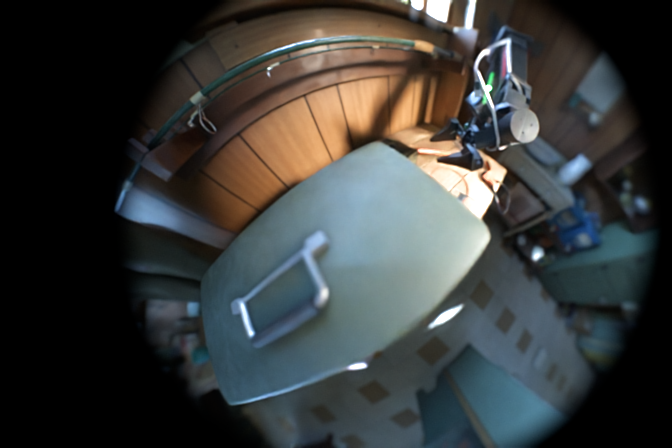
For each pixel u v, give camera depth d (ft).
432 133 1.687
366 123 1.285
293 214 0.341
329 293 0.239
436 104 1.572
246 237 0.304
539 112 1.299
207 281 0.201
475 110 0.461
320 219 0.329
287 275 0.254
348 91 0.848
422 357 2.052
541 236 2.857
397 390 1.558
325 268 0.267
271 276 0.227
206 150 0.311
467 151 0.617
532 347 1.452
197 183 0.362
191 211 0.377
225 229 0.753
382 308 0.226
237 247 0.284
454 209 0.329
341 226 0.317
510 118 0.378
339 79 0.666
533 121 0.315
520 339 1.742
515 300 2.415
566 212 1.427
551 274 1.998
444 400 0.968
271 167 0.879
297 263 0.270
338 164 0.436
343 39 0.248
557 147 1.365
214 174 0.463
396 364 1.990
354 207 0.342
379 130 1.492
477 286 2.848
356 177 0.396
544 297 2.168
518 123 0.364
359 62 0.618
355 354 0.173
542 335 1.530
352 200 0.354
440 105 1.536
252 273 0.247
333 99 0.832
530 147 1.580
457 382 1.219
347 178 0.396
